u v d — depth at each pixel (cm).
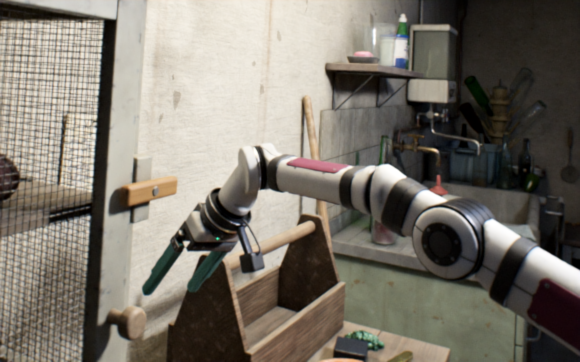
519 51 380.4
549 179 364.9
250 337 104.9
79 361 79.4
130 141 48.1
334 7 171.4
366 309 156.4
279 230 139.1
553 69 369.1
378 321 154.4
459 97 390.9
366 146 200.5
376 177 57.5
